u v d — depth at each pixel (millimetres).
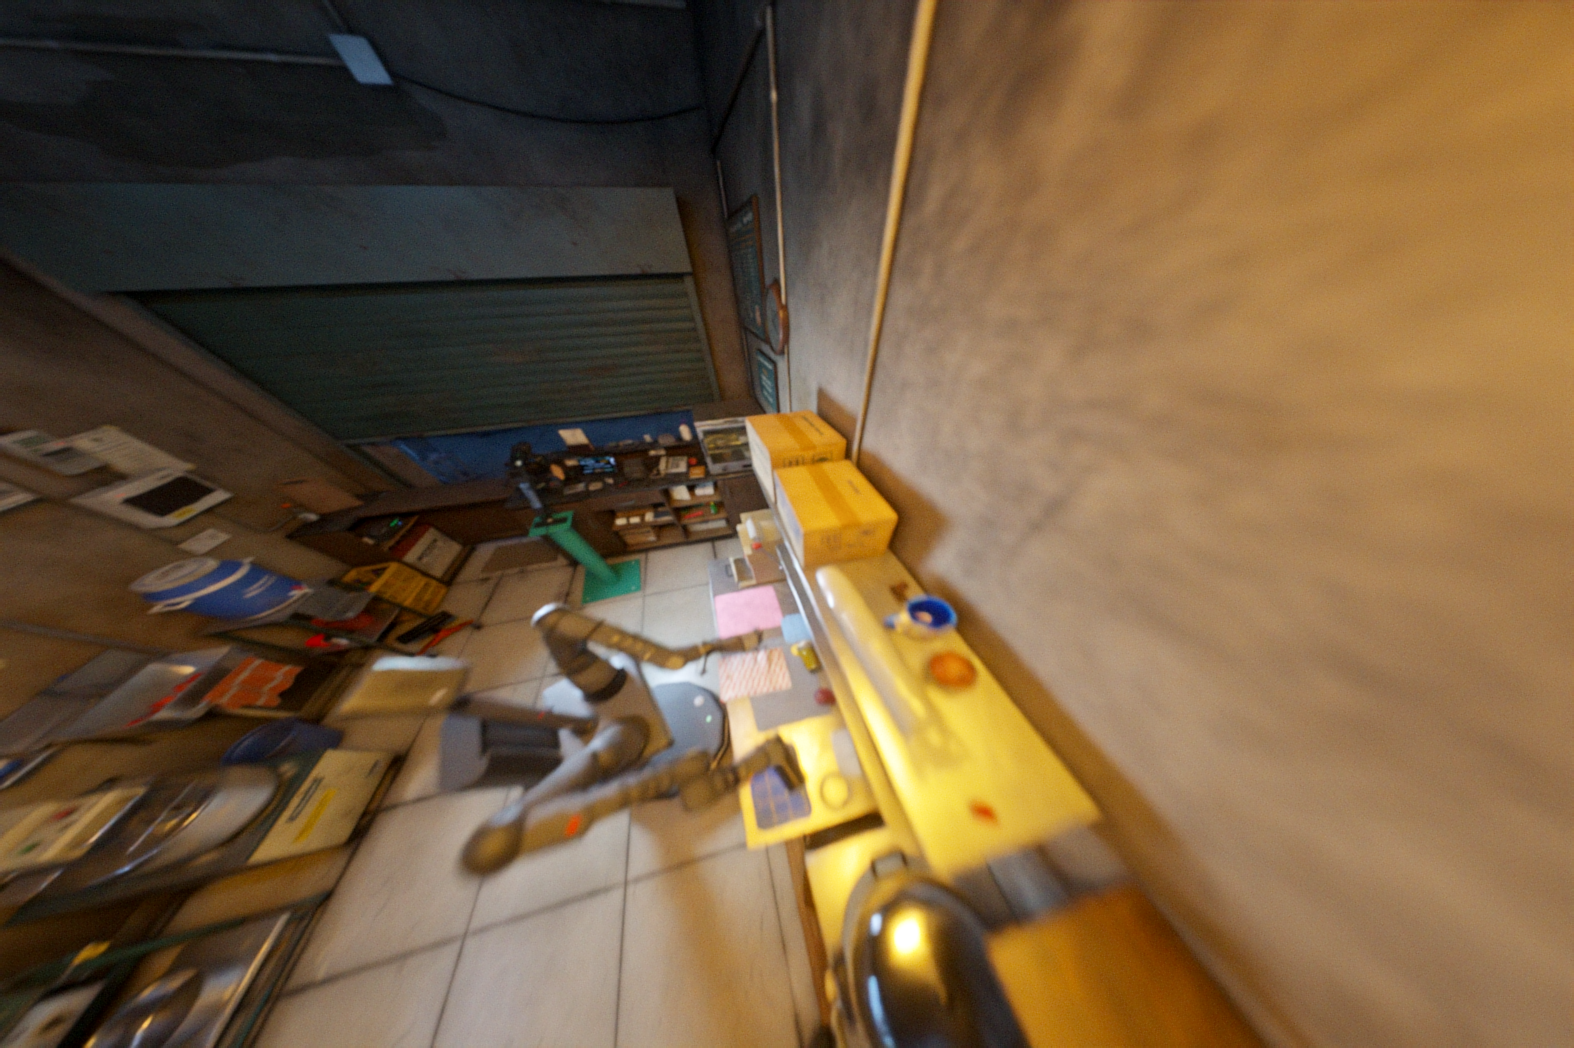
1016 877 754
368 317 1785
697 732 1627
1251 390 241
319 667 2015
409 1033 1119
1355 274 193
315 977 1214
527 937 1275
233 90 1234
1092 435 351
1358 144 183
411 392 2086
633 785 669
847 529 754
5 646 1207
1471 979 221
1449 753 206
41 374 1418
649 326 2118
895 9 436
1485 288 163
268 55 1188
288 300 1670
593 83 1399
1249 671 284
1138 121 258
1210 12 215
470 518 2765
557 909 1329
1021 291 380
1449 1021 234
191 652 1483
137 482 1520
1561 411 156
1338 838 261
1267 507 249
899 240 548
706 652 960
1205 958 389
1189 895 387
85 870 1072
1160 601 333
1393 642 214
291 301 1674
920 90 434
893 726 568
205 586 1491
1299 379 221
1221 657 299
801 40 658
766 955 1227
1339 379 207
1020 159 344
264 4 1131
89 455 1471
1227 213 230
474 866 501
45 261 1338
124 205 1280
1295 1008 319
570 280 1863
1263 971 336
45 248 1314
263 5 1132
